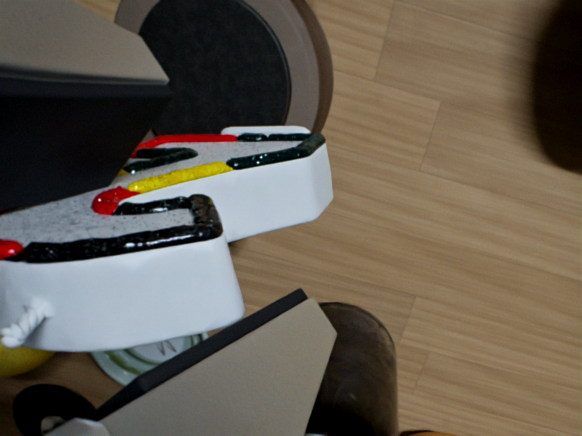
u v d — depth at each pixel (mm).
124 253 59
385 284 384
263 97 264
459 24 301
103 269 60
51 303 61
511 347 403
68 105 60
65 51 60
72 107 61
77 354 437
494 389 423
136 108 69
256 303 400
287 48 259
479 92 317
